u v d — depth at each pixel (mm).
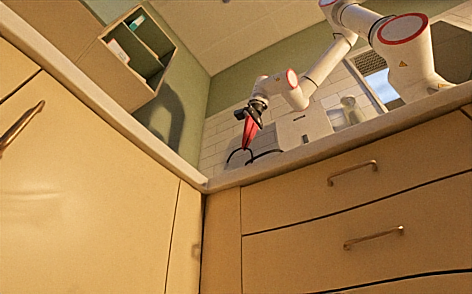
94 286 264
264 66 1919
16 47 273
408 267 273
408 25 420
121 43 1099
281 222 446
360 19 577
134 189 409
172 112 1548
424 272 258
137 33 1318
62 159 295
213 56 2222
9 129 236
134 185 412
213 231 528
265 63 1942
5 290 186
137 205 401
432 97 376
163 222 443
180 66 1883
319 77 840
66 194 283
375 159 405
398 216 322
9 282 190
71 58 860
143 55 1167
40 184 252
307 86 845
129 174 411
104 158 371
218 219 542
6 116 237
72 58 860
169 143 1402
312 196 441
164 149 500
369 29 540
